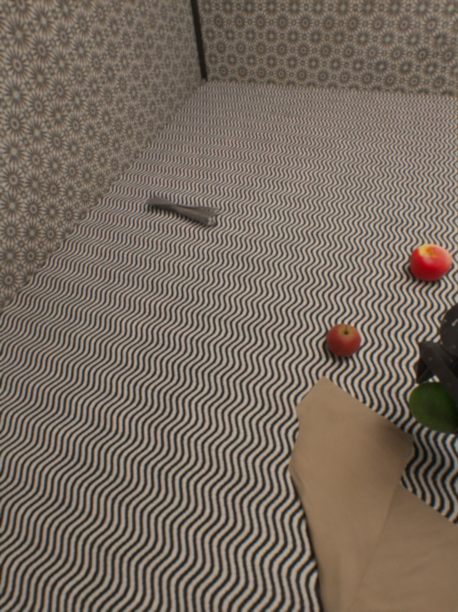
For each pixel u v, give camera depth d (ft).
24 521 1.792
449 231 2.750
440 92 3.975
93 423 2.066
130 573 1.631
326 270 2.615
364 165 3.342
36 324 2.531
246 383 2.138
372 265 2.608
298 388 2.093
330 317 2.369
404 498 1.717
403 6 3.510
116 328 2.455
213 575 1.602
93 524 1.760
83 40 2.765
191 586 1.585
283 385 2.112
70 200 3.014
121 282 2.706
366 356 2.180
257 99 4.306
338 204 3.041
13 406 2.170
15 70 2.315
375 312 2.364
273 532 1.681
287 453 1.884
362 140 3.596
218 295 2.556
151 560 1.654
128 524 1.748
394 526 1.654
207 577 1.600
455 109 3.807
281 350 2.252
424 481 1.757
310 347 2.248
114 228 3.088
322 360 2.188
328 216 2.961
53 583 1.631
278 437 1.937
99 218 3.187
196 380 2.175
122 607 1.561
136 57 3.384
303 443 1.878
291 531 1.677
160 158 3.696
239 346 2.293
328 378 2.115
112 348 2.361
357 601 1.505
